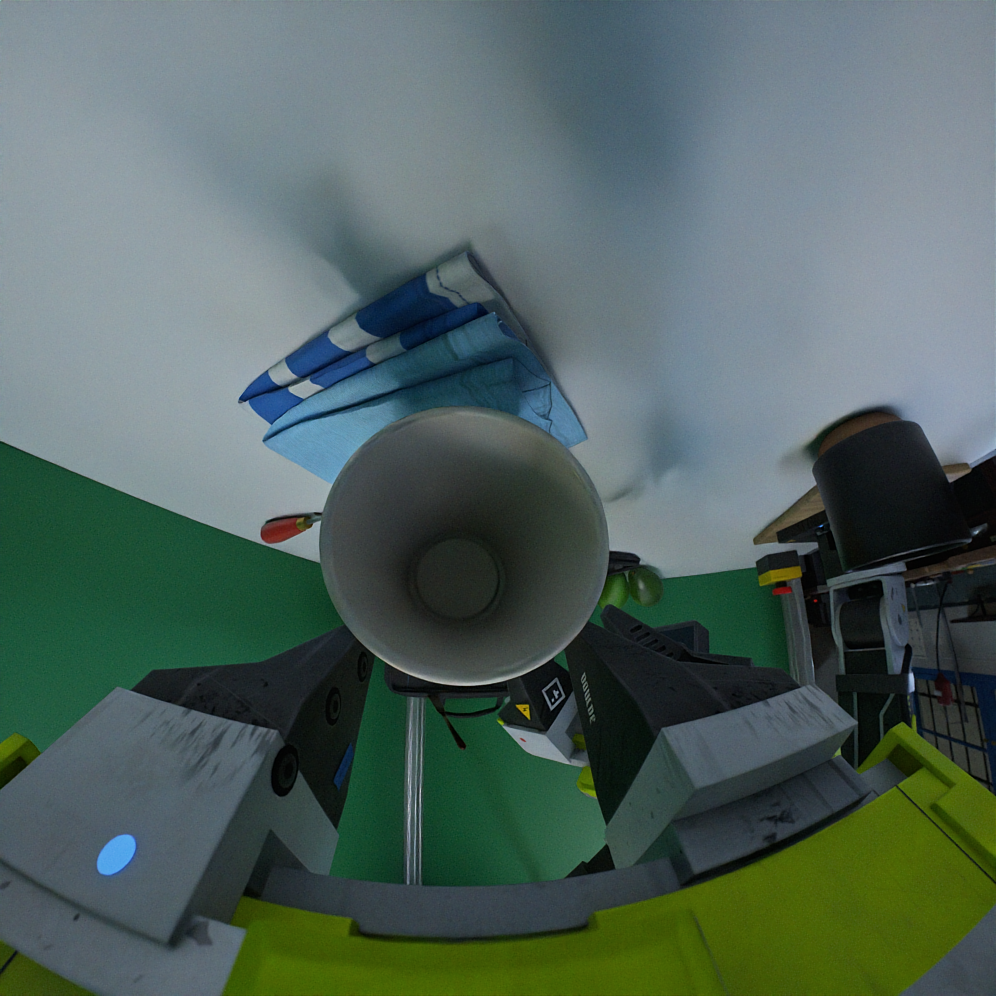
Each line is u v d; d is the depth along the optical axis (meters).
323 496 0.300
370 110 0.052
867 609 0.219
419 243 0.091
